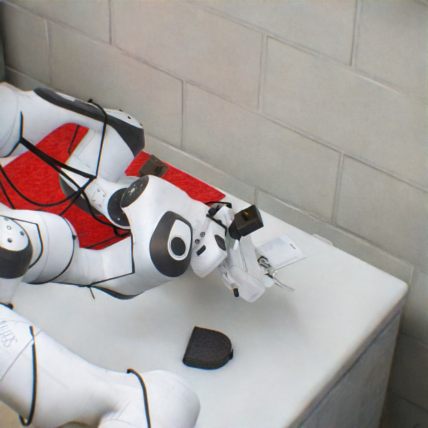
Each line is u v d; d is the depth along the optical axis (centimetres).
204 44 236.8
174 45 242.5
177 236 189.6
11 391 149.7
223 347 206.5
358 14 208.0
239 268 197.9
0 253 154.1
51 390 149.0
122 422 150.8
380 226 234.2
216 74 239.6
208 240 196.0
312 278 222.8
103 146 202.2
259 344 210.0
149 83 254.3
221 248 194.8
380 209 231.6
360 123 222.3
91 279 191.4
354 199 234.6
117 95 263.5
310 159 236.3
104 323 213.0
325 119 227.4
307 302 218.0
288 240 230.5
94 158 202.4
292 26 219.1
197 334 208.7
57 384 149.3
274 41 224.3
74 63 266.8
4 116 182.1
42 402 149.1
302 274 223.5
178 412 154.1
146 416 151.3
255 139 243.2
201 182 242.5
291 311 216.2
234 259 199.1
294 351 208.9
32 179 242.2
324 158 233.6
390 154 221.9
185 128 255.6
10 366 149.4
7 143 185.1
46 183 241.3
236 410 198.6
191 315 215.0
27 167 245.1
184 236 190.7
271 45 225.3
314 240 230.7
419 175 220.2
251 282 197.8
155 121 260.2
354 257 227.6
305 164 238.0
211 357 204.7
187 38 238.9
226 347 206.5
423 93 208.4
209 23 232.6
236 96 239.6
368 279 222.9
